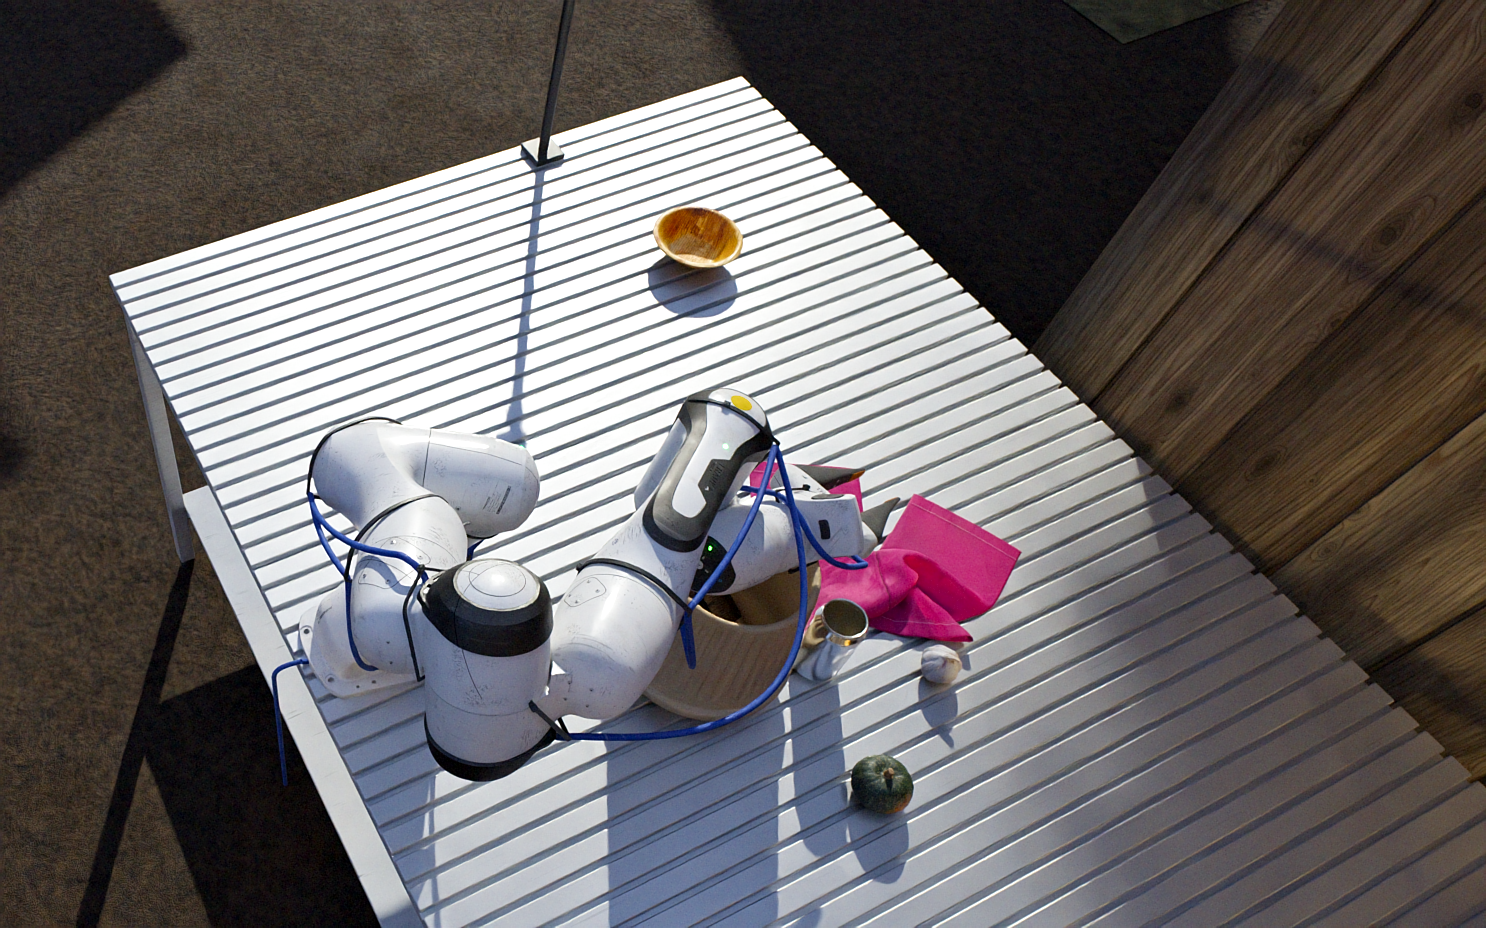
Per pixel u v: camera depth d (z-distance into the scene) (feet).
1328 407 5.476
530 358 6.035
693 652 3.680
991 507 5.530
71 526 9.001
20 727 8.076
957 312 6.236
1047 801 4.729
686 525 3.563
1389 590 5.527
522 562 5.393
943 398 5.900
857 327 6.167
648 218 6.630
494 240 6.519
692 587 3.979
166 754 7.971
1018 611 5.217
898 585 5.170
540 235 6.567
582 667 3.291
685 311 6.225
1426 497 5.235
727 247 6.391
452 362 6.017
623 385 5.937
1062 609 5.224
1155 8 12.864
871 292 6.310
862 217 6.639
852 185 6.790
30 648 8.415
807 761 4.860
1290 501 5.806
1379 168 4.937
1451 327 4.907
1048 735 4.888
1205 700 5.024
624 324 6.170
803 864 4.581
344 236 6.531
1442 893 4.532
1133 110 11.884
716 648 4.406
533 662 3.192
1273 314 5.554
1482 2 4.430
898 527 5.456
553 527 5.454
